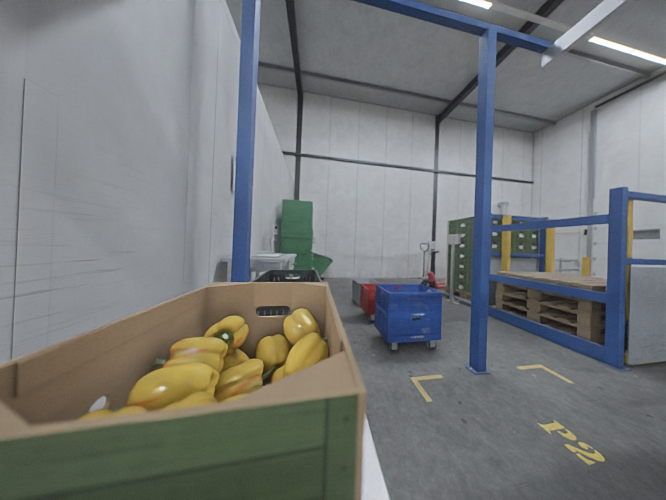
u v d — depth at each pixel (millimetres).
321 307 472
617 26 3701
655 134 4509
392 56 4439
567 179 6077
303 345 310
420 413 1131
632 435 1040
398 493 759
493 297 3094
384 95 5587
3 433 96
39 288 502
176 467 109
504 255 2954
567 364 1687
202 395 197
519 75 4801
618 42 3708
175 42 932
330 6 3551
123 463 104
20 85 459
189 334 364
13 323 461
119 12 674
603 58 4312
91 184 610
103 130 638
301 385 137
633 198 1727
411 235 6181
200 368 246
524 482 810
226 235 1530
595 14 1401
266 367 381
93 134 610
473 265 1607
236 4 3572
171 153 933
